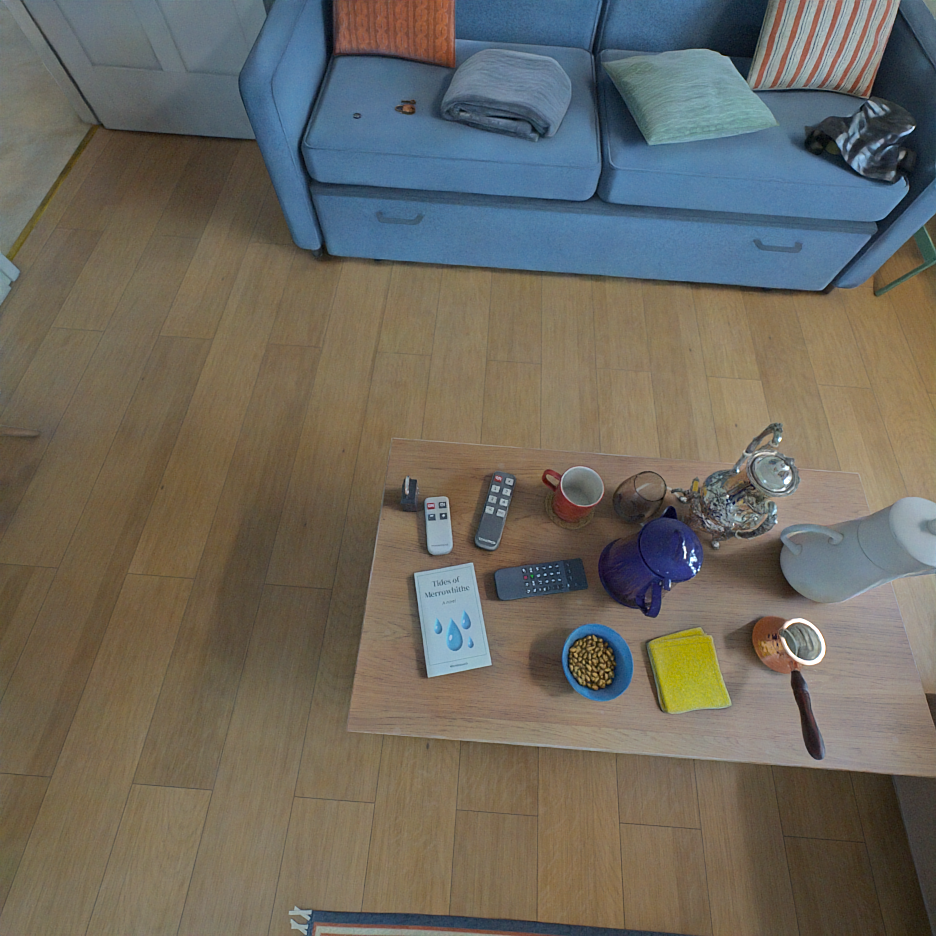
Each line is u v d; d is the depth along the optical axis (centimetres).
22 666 117.8
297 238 163.8
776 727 78.6
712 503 79.3
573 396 155.1
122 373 154.3
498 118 135.2
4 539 130.8
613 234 153.8
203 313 165.4
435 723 77.5
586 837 106.4
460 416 150.9
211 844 104.2
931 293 178.4
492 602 85.8
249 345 160.3
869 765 76.7
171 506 136.0
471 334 164.7
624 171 135.5
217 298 168.4
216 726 113.5
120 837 104.3
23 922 98.0
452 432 148.4
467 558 89.0
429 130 137.8
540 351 162.4
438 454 97.8
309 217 157.1
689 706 78.4
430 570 87.9
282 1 137.5
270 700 116.1
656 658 81.2
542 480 90.9
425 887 102.1
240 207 188.0
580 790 110.1
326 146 136.3
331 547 132.3
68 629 121.7
